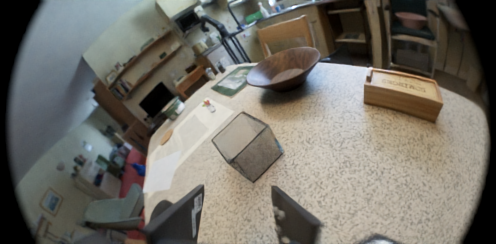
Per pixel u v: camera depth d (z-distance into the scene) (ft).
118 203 3.183
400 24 1.822
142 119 6.413
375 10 1.825
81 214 3.880
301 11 3.851
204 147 1.237
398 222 0.249
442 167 0.200
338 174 0.544
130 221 2.453
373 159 0.480
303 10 3.757
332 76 1.009
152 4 4.339
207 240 0.608
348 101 0.769
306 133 0.797
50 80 1.695
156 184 1.240
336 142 0.653
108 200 2.901
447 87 1.262
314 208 0.503
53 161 3.501
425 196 0.216
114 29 3.787
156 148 1.921
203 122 1.595
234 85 1.856
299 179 0.635
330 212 0.454
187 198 0.226
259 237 0.522
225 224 0.643
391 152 0.437
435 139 0.281
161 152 1.705
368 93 0.616
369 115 0.623
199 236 0.644
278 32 2.377
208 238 0.615
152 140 2.340
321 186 0.553
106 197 6.689
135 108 6.008
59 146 4.675
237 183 0.803
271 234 0.509
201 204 0.305
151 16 4.645
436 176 0.211
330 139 0.684
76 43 2.195
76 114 6.504
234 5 6.328
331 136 0.692
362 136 0.582
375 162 0.466
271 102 1.186
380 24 2.144
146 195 1.206
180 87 5.967
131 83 5.463
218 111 1.583
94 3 1.564
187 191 0.956
